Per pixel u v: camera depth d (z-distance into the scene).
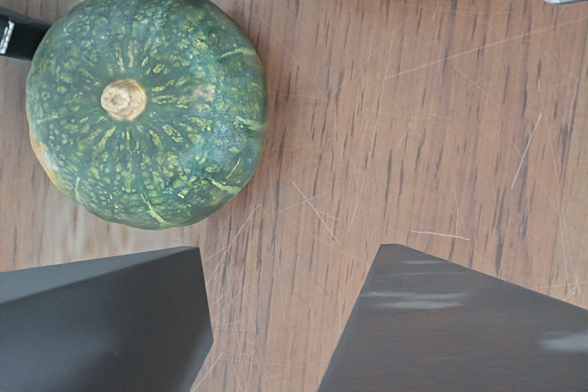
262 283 0.339
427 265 0.076
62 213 0.353
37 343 0.070
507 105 0.320
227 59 0.297
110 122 0.296
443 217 0.326
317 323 0.336
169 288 0.090
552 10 0.315
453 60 0.322
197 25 0.296
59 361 0.073
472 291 0.063
